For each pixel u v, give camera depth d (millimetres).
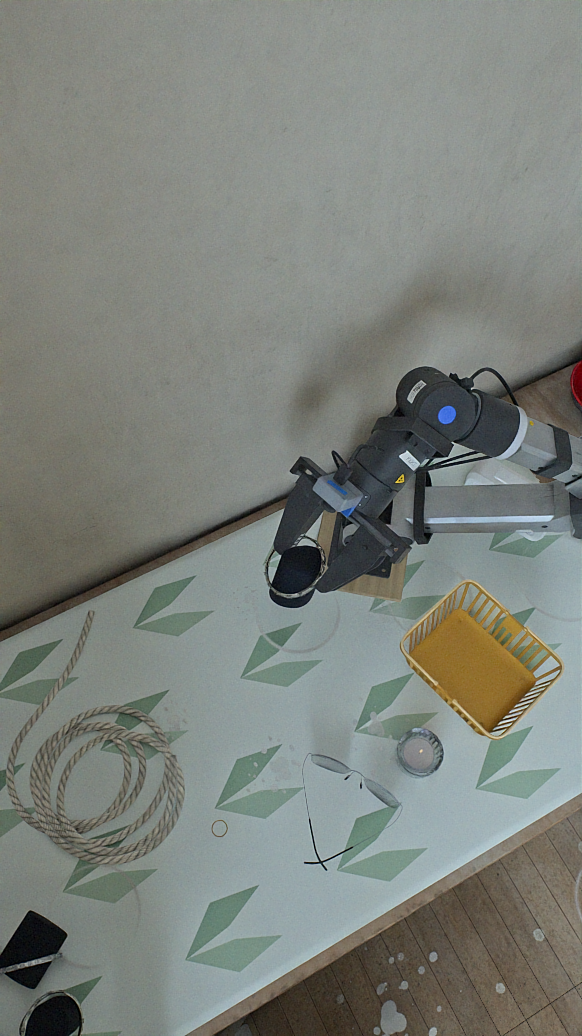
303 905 917
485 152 757
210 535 1129
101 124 540
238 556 1115
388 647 1056
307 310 826
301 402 975
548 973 1578
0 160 526
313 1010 1549
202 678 1036
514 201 845
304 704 1021
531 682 1028
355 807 965
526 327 1105
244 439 981
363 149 677
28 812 961
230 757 991
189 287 712
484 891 1645
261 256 725
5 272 602
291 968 888
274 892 923
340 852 914
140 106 543
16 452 786
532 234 916
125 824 956
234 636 1062
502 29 642
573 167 846
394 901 919
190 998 875
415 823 957
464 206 810
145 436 872
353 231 758
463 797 971
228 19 522
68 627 1067
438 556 1115
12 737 1002
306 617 1074
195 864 936
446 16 605
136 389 796
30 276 616
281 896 921
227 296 747
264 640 1060
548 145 795
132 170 582
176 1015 868
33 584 1024
